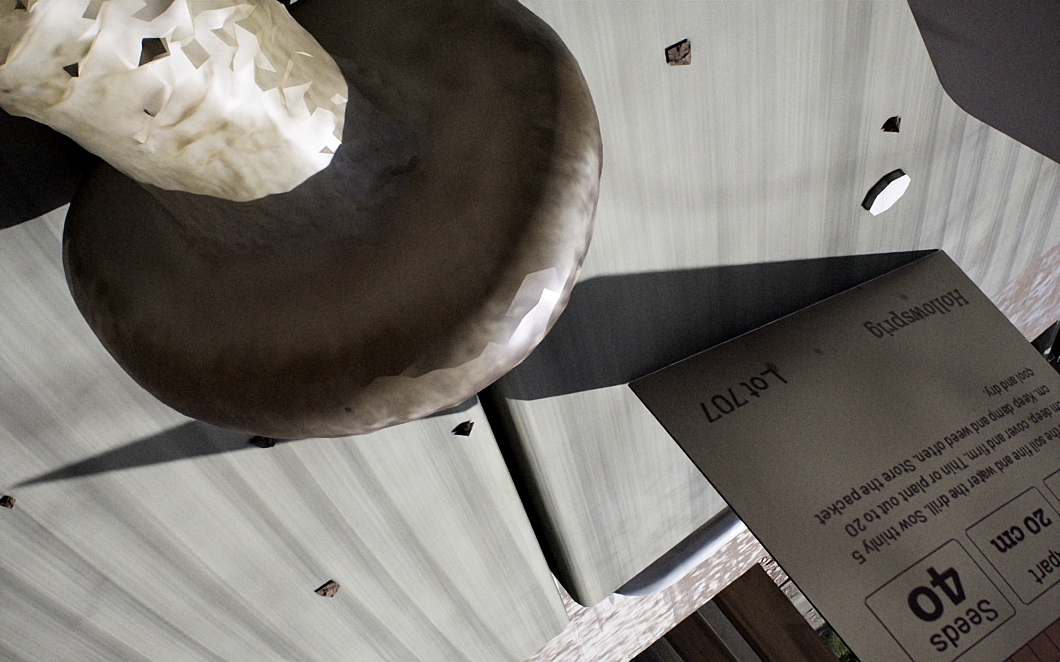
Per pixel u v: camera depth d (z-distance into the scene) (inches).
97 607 6.76
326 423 4.08
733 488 8.37
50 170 4.51
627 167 6.77
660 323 8.31
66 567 6.32
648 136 6.68
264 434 4.22
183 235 4.09
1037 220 11.44
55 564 6.25
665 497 10.69
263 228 3.94
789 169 7.86
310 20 4.30
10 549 5.94
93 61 3.14
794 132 7.56
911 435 8.92
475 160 4.03
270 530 7.27
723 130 7.07
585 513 9.89
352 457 7.23
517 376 7.70
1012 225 11.11
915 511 8.54
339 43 4.22
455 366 3.98
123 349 4.25
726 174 7.44
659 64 6.28
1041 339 152.26
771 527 8.26
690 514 11.38
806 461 8.56
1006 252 11.54
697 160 7.14
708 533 15.78
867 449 8.73
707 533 15.78
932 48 3.12
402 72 4.18
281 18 3.65
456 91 4.13
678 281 8.04
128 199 4.30
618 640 22.59
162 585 7.00
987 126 9.22
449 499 8.33
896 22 7.34
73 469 5.81
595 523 10.16
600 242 7.15
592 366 8.18
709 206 7.59
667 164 6.98
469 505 8.57
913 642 8.00
